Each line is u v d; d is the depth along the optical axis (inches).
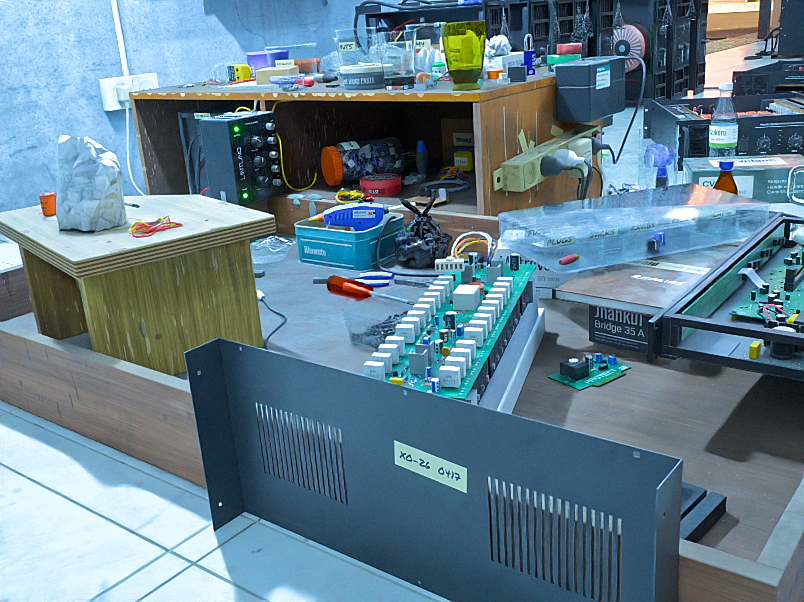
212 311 46.01
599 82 65.86
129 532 34.26
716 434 35.42
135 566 32.07
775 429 35.46
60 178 44.09
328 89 69.25
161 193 86.42
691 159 82.61
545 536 25.43
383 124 84.31
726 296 40.57
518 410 38.76
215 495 33.62
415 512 28.66
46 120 90.89
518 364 40.15
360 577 30.49
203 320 45.78
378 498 29.62
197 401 32.17
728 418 36.65
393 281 58.39
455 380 31.12
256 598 29.80
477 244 61.15
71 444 41.94
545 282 52.41
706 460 33.54
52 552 33.32
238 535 33.51
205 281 45.36
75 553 33.15
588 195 74.34
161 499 36.48
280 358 30.62
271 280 60.63
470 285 39.89
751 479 32.03
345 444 29.84
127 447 40.03
